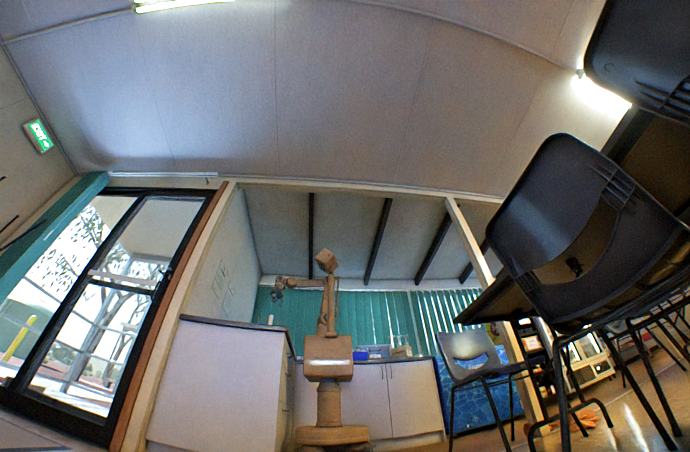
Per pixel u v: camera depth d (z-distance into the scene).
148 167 2.106
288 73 1.628
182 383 0.977
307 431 1.034
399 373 1.972
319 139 2.058
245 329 1.278
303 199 2.584
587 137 1.939
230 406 0.954
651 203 0.288
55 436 0.520
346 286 3.468
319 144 2.094
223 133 1.943
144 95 1.578
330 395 1.305
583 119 1.796
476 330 1.512
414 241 3.097
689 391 0.497
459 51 1.500
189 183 2.127
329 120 1.933
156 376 0.934
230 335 1.234
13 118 1.169
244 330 1.273
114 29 1.146
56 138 1.662
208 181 2.146
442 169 2.310
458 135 2.034
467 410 1.682
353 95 1.783
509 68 1.552
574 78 1.519
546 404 1.701
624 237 0.333
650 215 0.289
